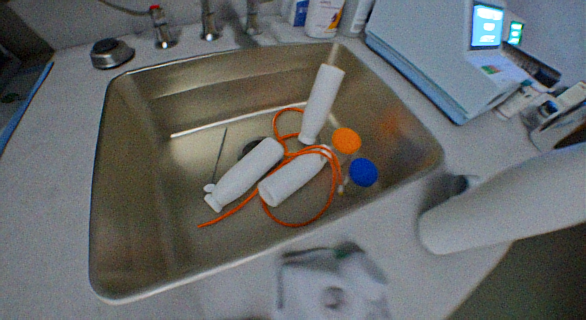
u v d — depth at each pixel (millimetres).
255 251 189
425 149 328
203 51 364
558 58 545
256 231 383
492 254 210
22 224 163
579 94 485
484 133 344
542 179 100
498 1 288
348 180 419
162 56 345
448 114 337
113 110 279
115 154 256
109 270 172
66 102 260
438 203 242
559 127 310
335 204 433
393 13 355
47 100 258
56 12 290
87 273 153
